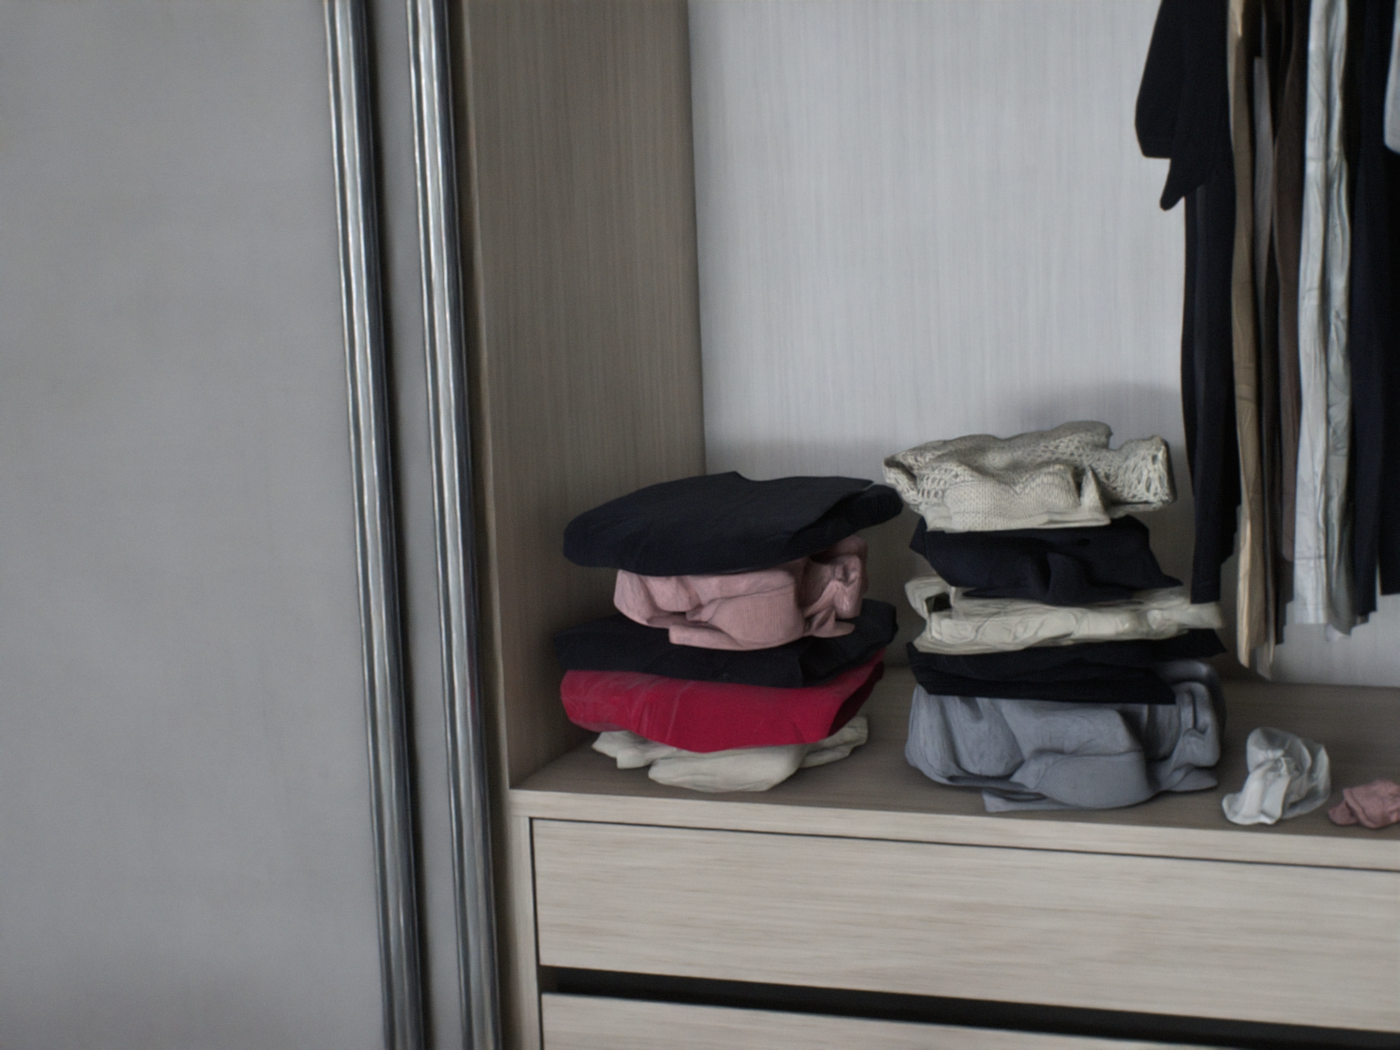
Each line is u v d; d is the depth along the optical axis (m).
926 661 2.816
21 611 2.868
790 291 3.211
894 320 3.180
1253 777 2.634
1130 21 3.046
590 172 2.966
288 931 2.833
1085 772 2.677
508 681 2.819
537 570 2.873
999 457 2.736
